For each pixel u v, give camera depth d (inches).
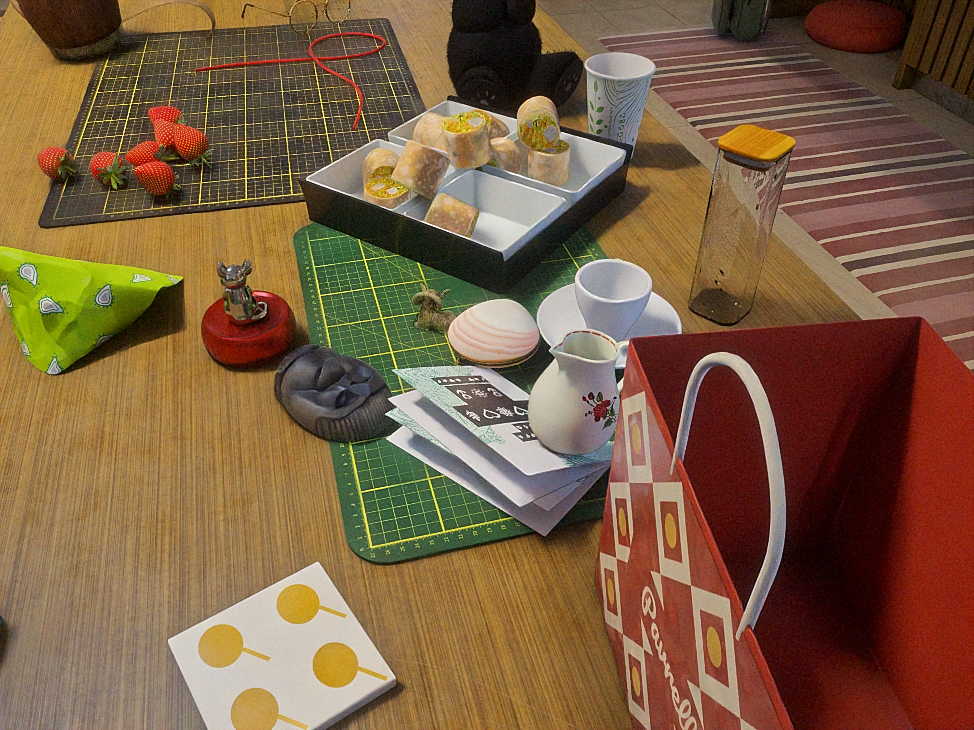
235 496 23.40
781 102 118.74
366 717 18.49
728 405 17.76
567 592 21.00
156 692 18.93
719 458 18.82
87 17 47.11
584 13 149.73
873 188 99.20
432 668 19.40
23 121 42.59
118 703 18.73
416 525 22.49
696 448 18.51
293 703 18.37
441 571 21.48
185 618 20.40
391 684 18.87
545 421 22.04
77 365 27.76
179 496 23.40
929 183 100.20
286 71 47.68
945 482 16.45
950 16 111.79
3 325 29.44
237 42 51.33
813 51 135.18
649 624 16.24
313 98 44.71
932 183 100.21
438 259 31.55
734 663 11.93
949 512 16.40
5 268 27.31
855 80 125.71
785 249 33.40
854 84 123.96
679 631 14.38
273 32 52.75
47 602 20.74
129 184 37.26
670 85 123.43
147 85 46.04
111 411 26.06
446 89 45.94
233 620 19.96
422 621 20.35
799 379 17.52
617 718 18.49
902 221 93.29
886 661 19.05
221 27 53.73
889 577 18.67
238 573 21.42
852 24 131.87
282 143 40.49
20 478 23.90
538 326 27.97
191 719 18.45
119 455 24.61
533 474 21.14
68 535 22.34
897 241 90.05
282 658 19.20
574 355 21.17
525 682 19.14
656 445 14.87
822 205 96.05
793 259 32.83
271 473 24.07
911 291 82.87
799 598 20.74
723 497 19.74
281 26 53.63
